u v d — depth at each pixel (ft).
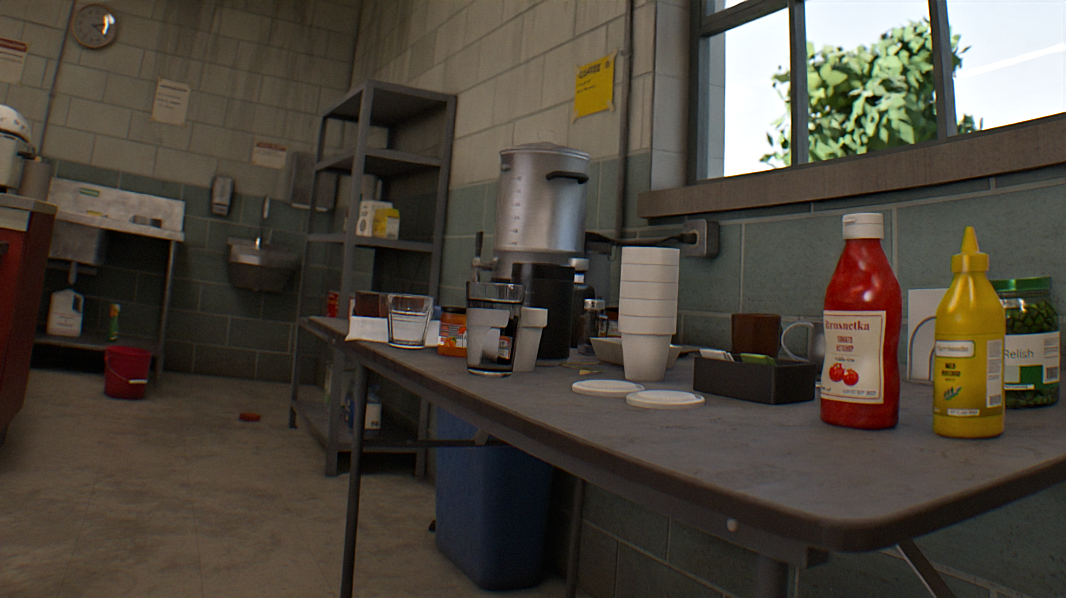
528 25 9.288
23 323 7.193
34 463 6.939
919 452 1.673
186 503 6.611
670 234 5.971
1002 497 1.345
